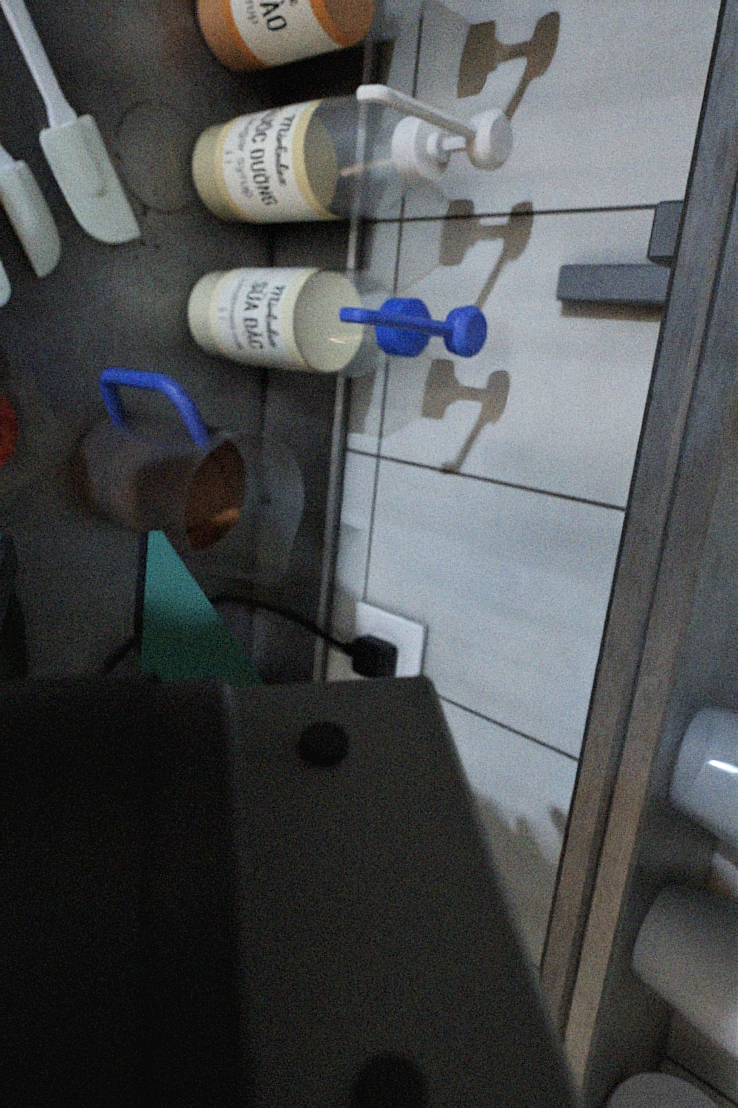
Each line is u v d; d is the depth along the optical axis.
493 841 0.672
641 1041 0.519
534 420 0.589
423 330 0.503
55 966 0.053
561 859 0.380
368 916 0.079
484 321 0.533
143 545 0.171
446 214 0.619
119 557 0.706
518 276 0.582
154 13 0.606
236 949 0.057
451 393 0.639
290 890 0.081
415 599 0.696
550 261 0.563
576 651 0.591
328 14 0.549
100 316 0.636
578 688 0.594
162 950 0.056
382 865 0.084
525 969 0.077
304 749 0.094
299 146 0.564
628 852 0.352
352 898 0.081
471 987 0.075
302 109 0.572
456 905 0.081
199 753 0.066
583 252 0.545
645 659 0.334
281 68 0.699
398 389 0.677
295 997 0.072
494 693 0.650
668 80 0.491
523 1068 0.070
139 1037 0.053
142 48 0.606
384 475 0.702
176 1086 0.055
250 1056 0.056
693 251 0.298
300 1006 0.072
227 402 0.748
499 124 0.493
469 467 0.636
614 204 0.525
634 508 0.328
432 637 0.689
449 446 0.648
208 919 0.058
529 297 0.578
